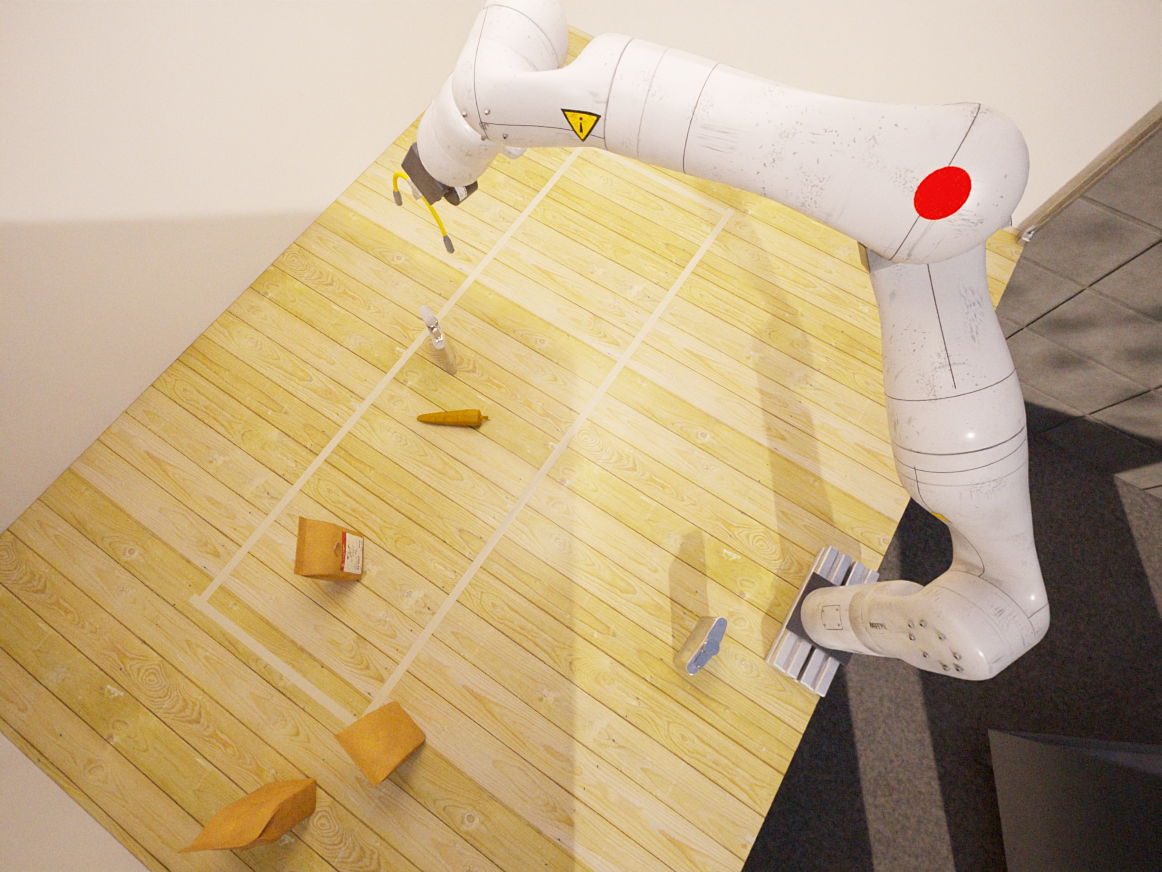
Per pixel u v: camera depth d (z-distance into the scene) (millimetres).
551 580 833
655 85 329
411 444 904
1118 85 806
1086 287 1384
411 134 1127
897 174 298
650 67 329
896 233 314
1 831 637
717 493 880
